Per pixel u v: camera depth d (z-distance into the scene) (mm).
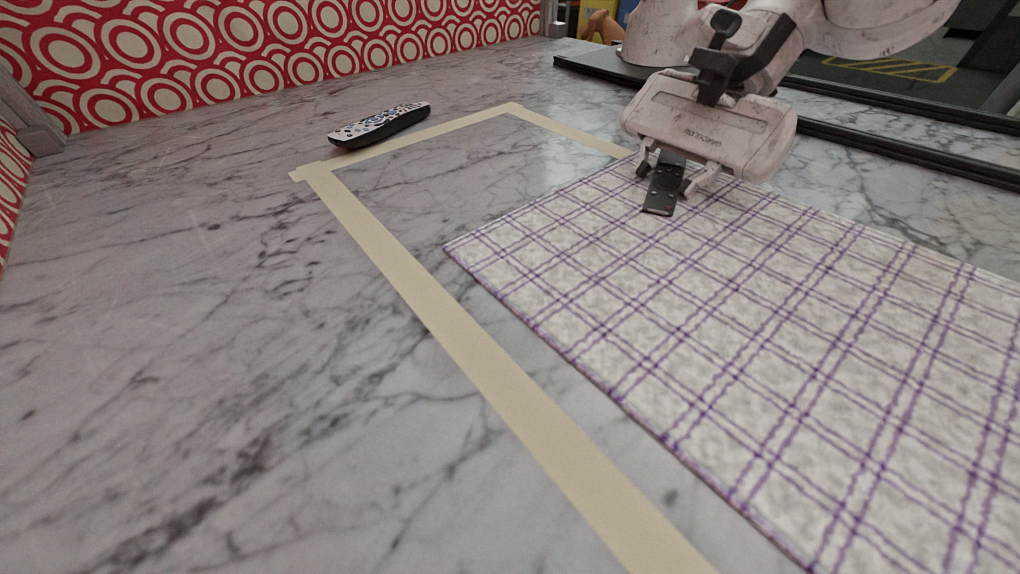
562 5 3210
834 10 346
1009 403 255
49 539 214
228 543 211
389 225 433
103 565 205
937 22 332
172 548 209
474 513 218
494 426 256
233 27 707
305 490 230
